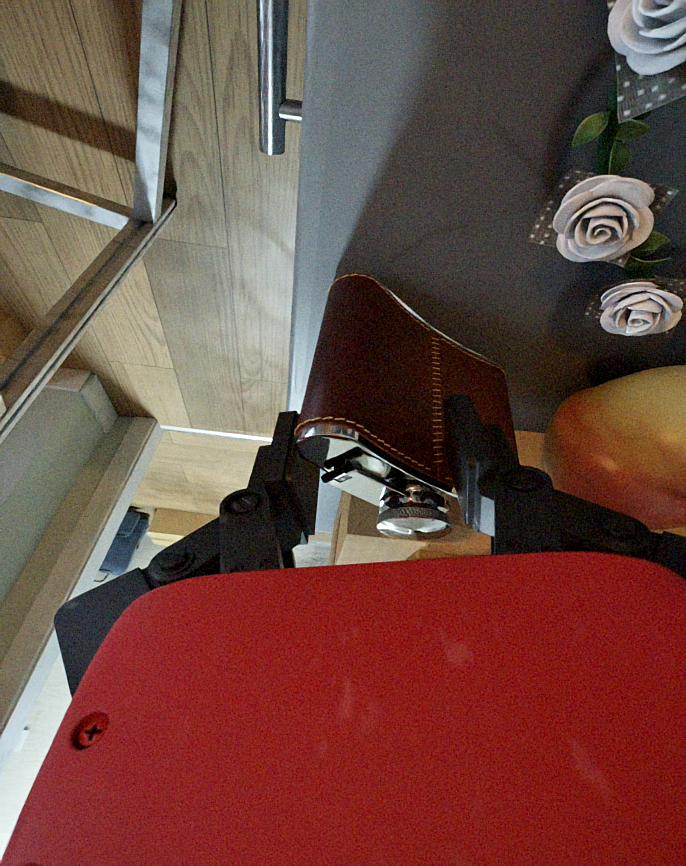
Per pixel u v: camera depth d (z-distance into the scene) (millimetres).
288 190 877
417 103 125
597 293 159
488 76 118
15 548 1220
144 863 50
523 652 65
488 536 212
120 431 1603
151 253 1028
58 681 2092
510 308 183
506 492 104
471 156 135
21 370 579
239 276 1063
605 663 62
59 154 853
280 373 1361
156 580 104
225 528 107
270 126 211
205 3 651
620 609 70
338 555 240
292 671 67
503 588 75
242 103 756
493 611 71
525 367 212
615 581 74
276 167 842
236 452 1814
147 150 714
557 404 234
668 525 189
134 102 768
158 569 105
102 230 987
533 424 251
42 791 60
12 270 1103
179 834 52
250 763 57
